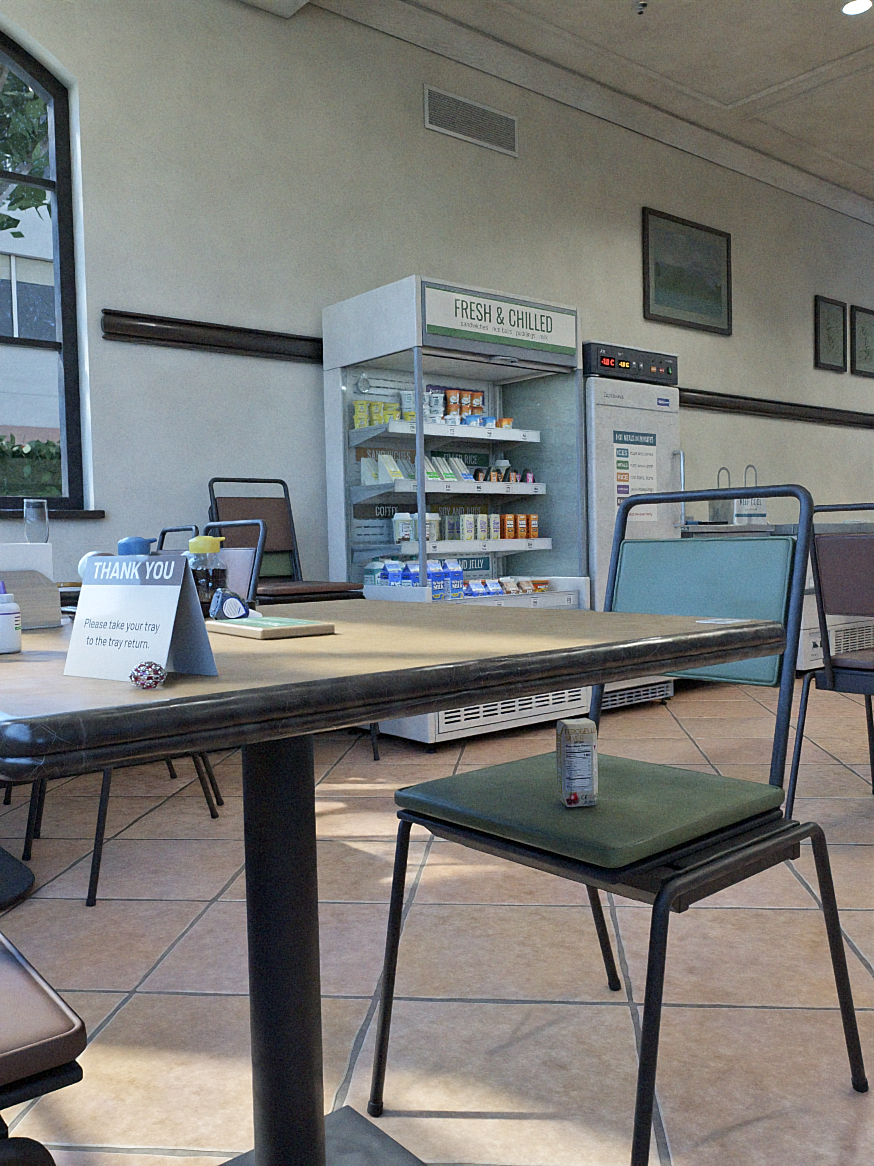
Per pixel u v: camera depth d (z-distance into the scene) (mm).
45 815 2964
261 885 991
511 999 1706
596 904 1687
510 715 3904
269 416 3981
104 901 2227
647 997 1061
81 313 3537
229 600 1047
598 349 4211
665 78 5053
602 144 5266
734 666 1417
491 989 1744
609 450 4259
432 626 995
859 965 1806
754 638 920
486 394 4547
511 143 4825
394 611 1227
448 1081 1451
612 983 1726
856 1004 1657
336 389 4008
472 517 4069
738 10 4428
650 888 1102
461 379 4446
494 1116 1360
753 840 1221
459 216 4621
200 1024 1641
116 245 3563
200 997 1740
